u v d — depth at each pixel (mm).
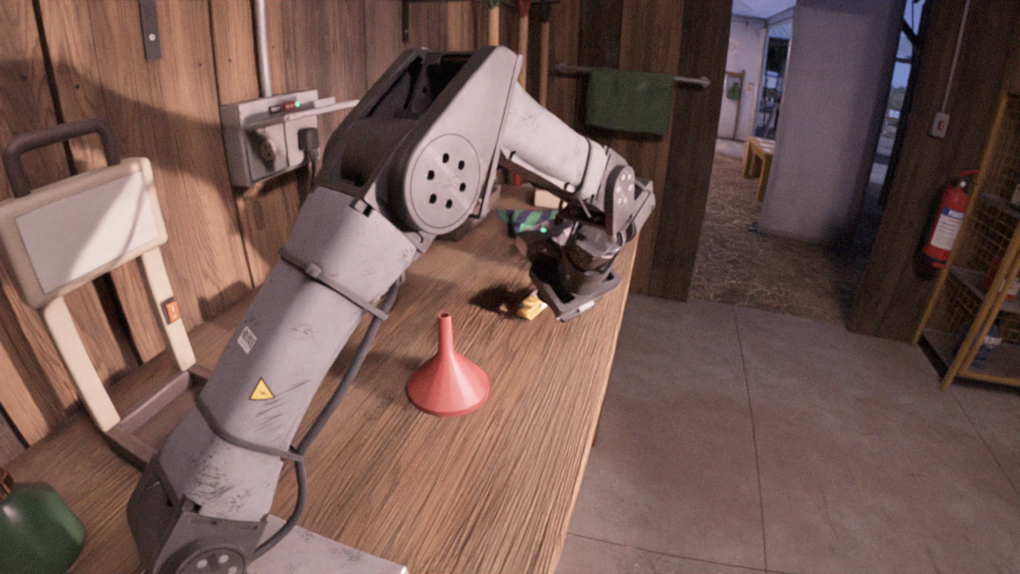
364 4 893
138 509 209
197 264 642
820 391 1838
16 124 348
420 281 808
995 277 1496
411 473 444
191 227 619
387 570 330
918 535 1136
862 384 1863
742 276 2876
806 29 2780
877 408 1709
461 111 248
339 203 242
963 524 1136
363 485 426
